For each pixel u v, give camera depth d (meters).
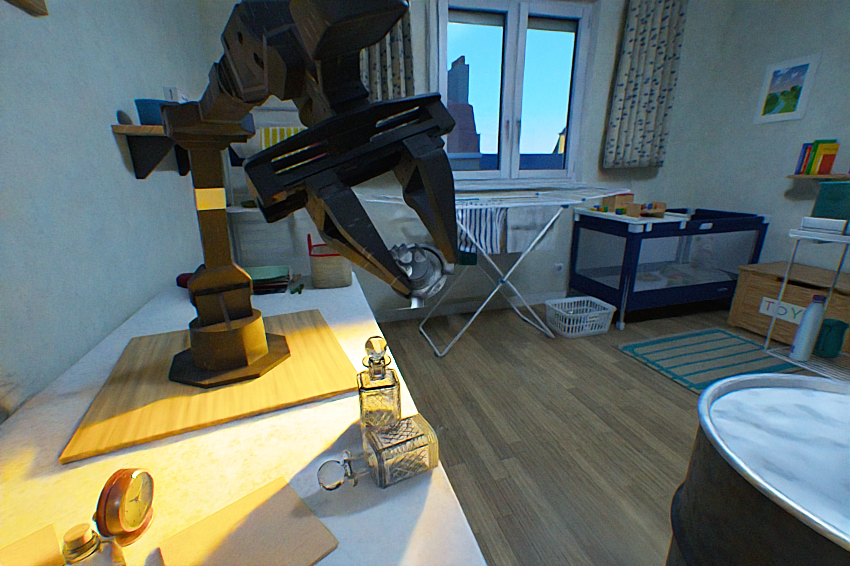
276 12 0.272
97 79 0.983
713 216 3.188
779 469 0.542
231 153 1.950
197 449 0.517
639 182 3.199
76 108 0.879
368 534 0.395
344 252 0.266
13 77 0.702
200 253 1.702
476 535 1.229
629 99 2.768
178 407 0.591
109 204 0.973
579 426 1.736
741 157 2.986
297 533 0.392
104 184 0.959
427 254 0.283
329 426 0.562
